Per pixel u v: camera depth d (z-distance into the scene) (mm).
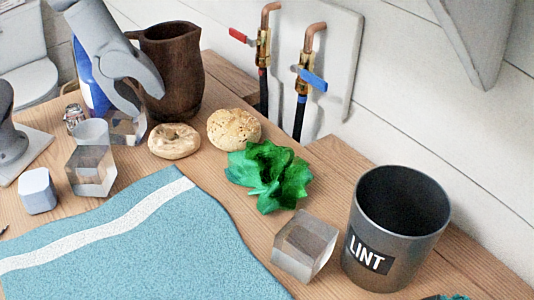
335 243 570
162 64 691
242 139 696
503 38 406
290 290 506
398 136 648
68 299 458
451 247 566
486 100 488
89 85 702
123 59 573
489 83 445
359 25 607
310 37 647
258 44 747
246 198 632
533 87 417
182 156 689
